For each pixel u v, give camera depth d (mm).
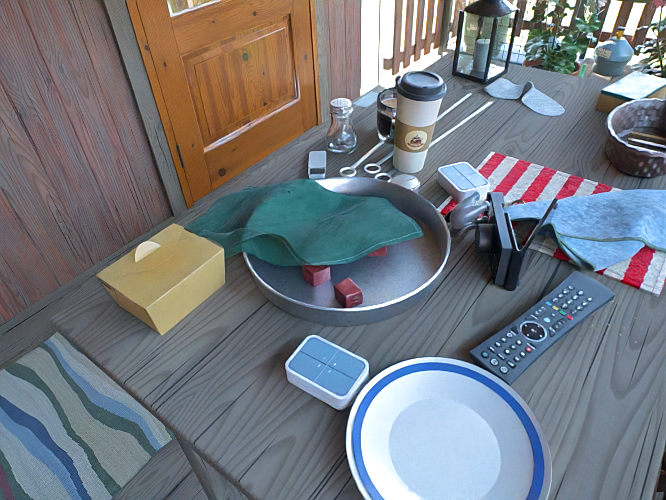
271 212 751
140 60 1662
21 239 1584
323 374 538
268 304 655
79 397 1399
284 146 2478
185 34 1764
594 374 551
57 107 1519
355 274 687
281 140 2432
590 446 488
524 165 881
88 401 1389
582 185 825
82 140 1624
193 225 791
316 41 2356
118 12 1540
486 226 667
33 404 1389
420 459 480
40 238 1635
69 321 647
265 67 2155
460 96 1124
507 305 635
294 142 2505
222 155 2143
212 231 779
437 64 1280
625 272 664
